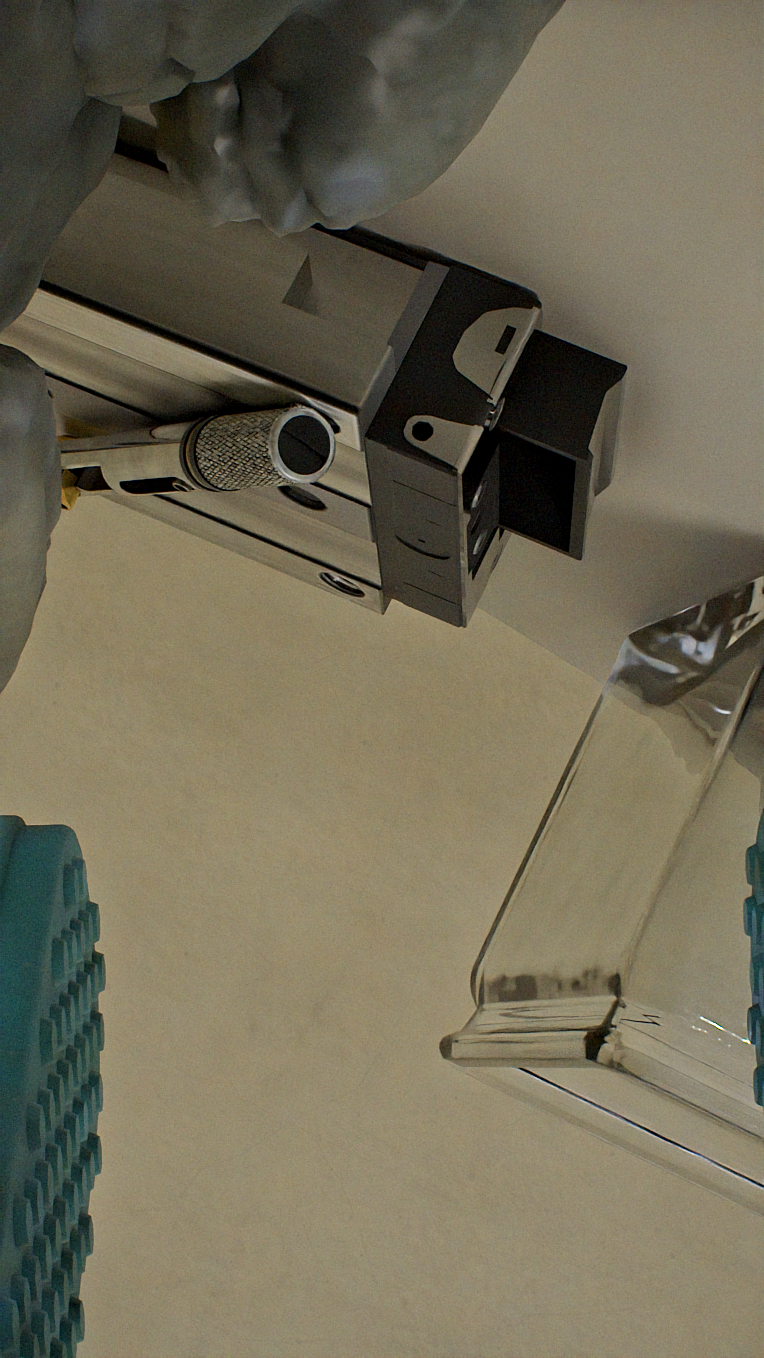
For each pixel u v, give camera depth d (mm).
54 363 443
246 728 687
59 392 456
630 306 408
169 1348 672
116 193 413
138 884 673
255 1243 683
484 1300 710
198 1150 677
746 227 366
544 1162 719
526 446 475
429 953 707
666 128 349
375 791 702
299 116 268
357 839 699
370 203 277
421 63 263
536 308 417
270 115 271
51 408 227
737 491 459
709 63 328
